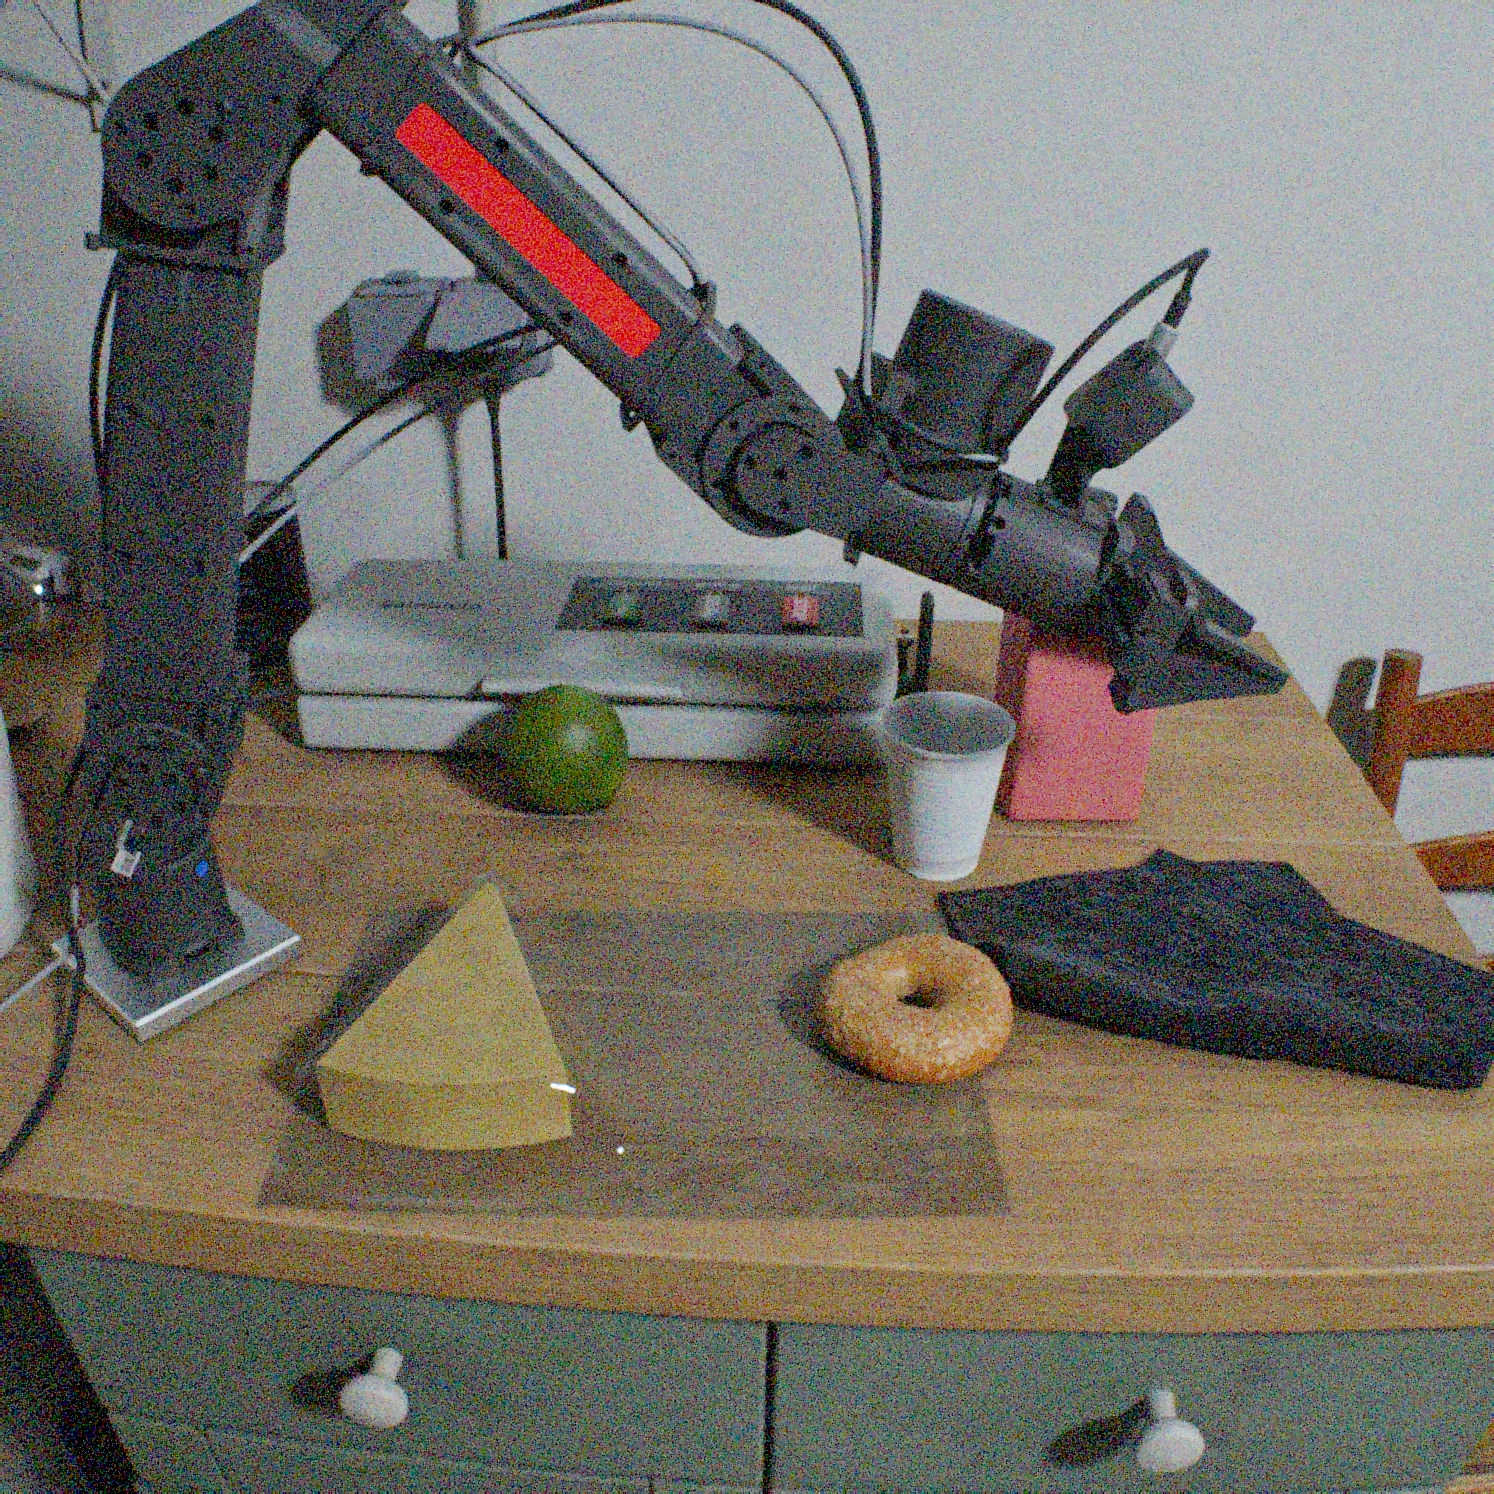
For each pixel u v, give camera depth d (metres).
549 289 0.479
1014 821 0.735
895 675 0.752
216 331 0.466
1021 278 0.872
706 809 0.749
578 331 0.488
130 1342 0.570
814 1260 0.468
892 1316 0.478
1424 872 0.683
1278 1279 0.456
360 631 0.772
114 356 0.466
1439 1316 0.463
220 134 0.431
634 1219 0.485
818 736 0.772
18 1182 0.491
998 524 0.550
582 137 0.848
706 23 0.452
